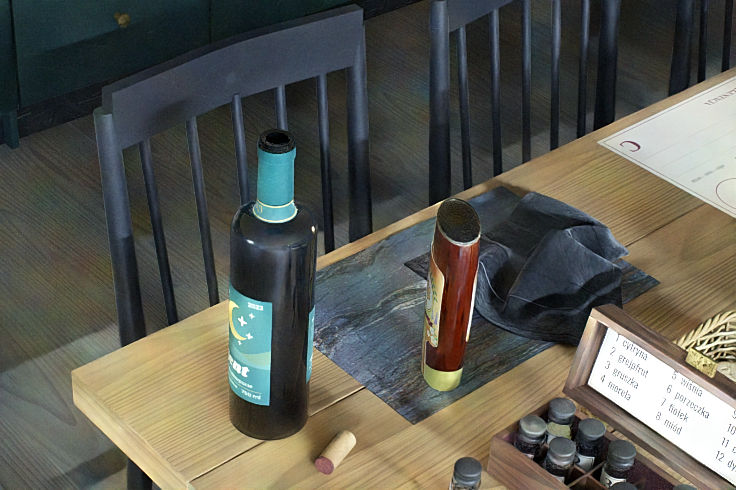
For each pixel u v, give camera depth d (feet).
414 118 10.878
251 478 4.123
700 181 5.614
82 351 8.394
